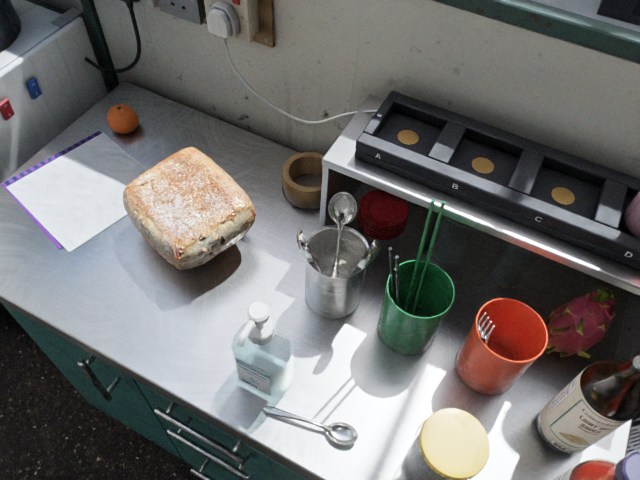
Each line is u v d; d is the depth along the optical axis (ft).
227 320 2.829
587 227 2.286
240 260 3.050
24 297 2.866
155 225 2.781
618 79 2.304
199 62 3.472
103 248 3.064
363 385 2.650
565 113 2.529
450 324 2.862
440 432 2.171
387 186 2.541
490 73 2.565
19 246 3.052
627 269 2.306
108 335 2.756
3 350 5.636
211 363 2.688
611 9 8.215
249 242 3.124
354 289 2.671
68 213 3.190
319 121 3.048
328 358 2.726
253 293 2.929
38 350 5.649
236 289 2.940
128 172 3.396
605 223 2.304
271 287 2.955
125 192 2.915
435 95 2.800
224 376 2.652
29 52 3.389
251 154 3.534
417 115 2.715
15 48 3.406
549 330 2.726
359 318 2.863
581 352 2.655
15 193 3.265
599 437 2.254
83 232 3.112
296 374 2.671
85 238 3.091
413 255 3.112
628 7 8.094
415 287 2.772
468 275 3.046
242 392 2.608
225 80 3.477
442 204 2.311
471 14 2.405
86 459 5.042
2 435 5.141
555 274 3.070
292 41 2.991
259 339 2.229
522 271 3.074
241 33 2.943
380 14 2.618
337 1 2.679
